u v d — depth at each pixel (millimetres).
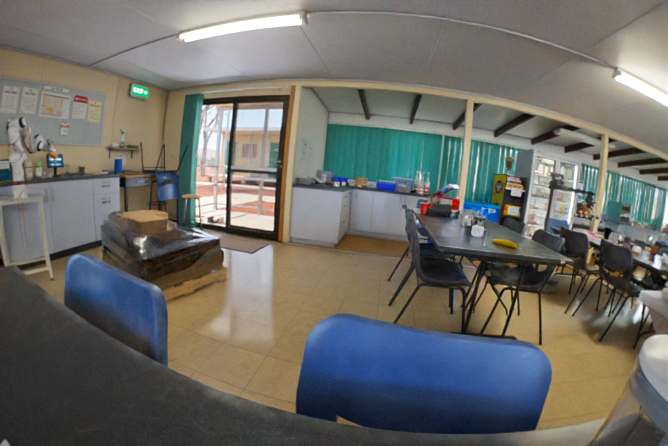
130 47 1943
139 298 436
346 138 5020
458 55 2118
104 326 474
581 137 3173
